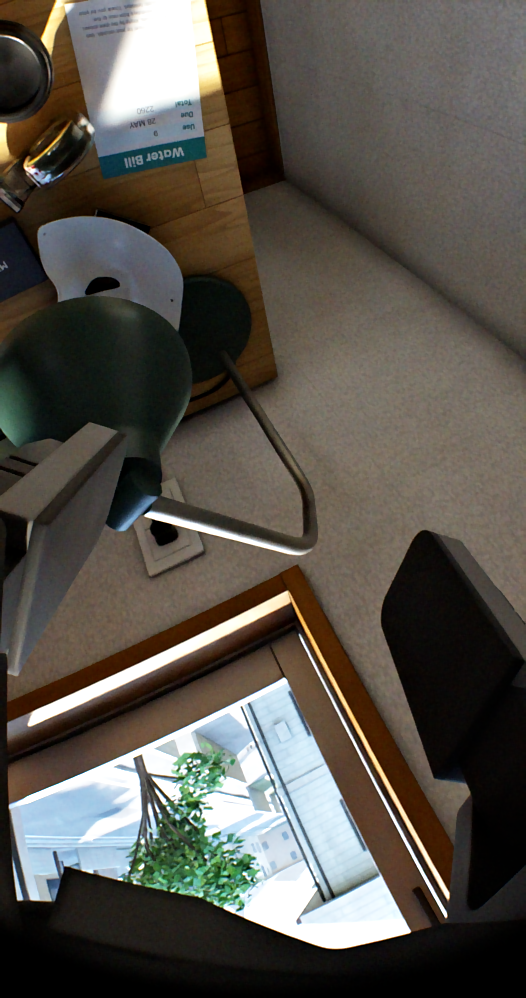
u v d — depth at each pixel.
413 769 0.406
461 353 0.723
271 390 0.734
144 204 0.492
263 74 1.035
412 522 0.561
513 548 0.521
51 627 0.544
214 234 0.545
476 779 0.057
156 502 0.260
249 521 0.595
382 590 0.516
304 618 0.500
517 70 0.491
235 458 0.661
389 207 0.847
